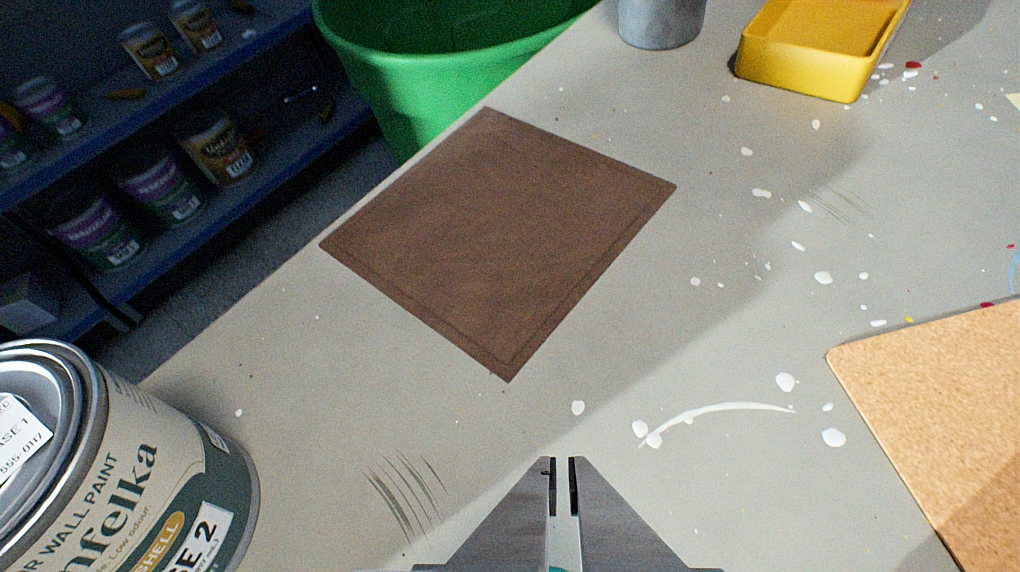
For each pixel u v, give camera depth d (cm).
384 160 192.1
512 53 80.8
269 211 180.3
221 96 184.2
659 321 33.2
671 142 42.6
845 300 32.2
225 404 34.0
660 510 26.8
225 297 163.5
